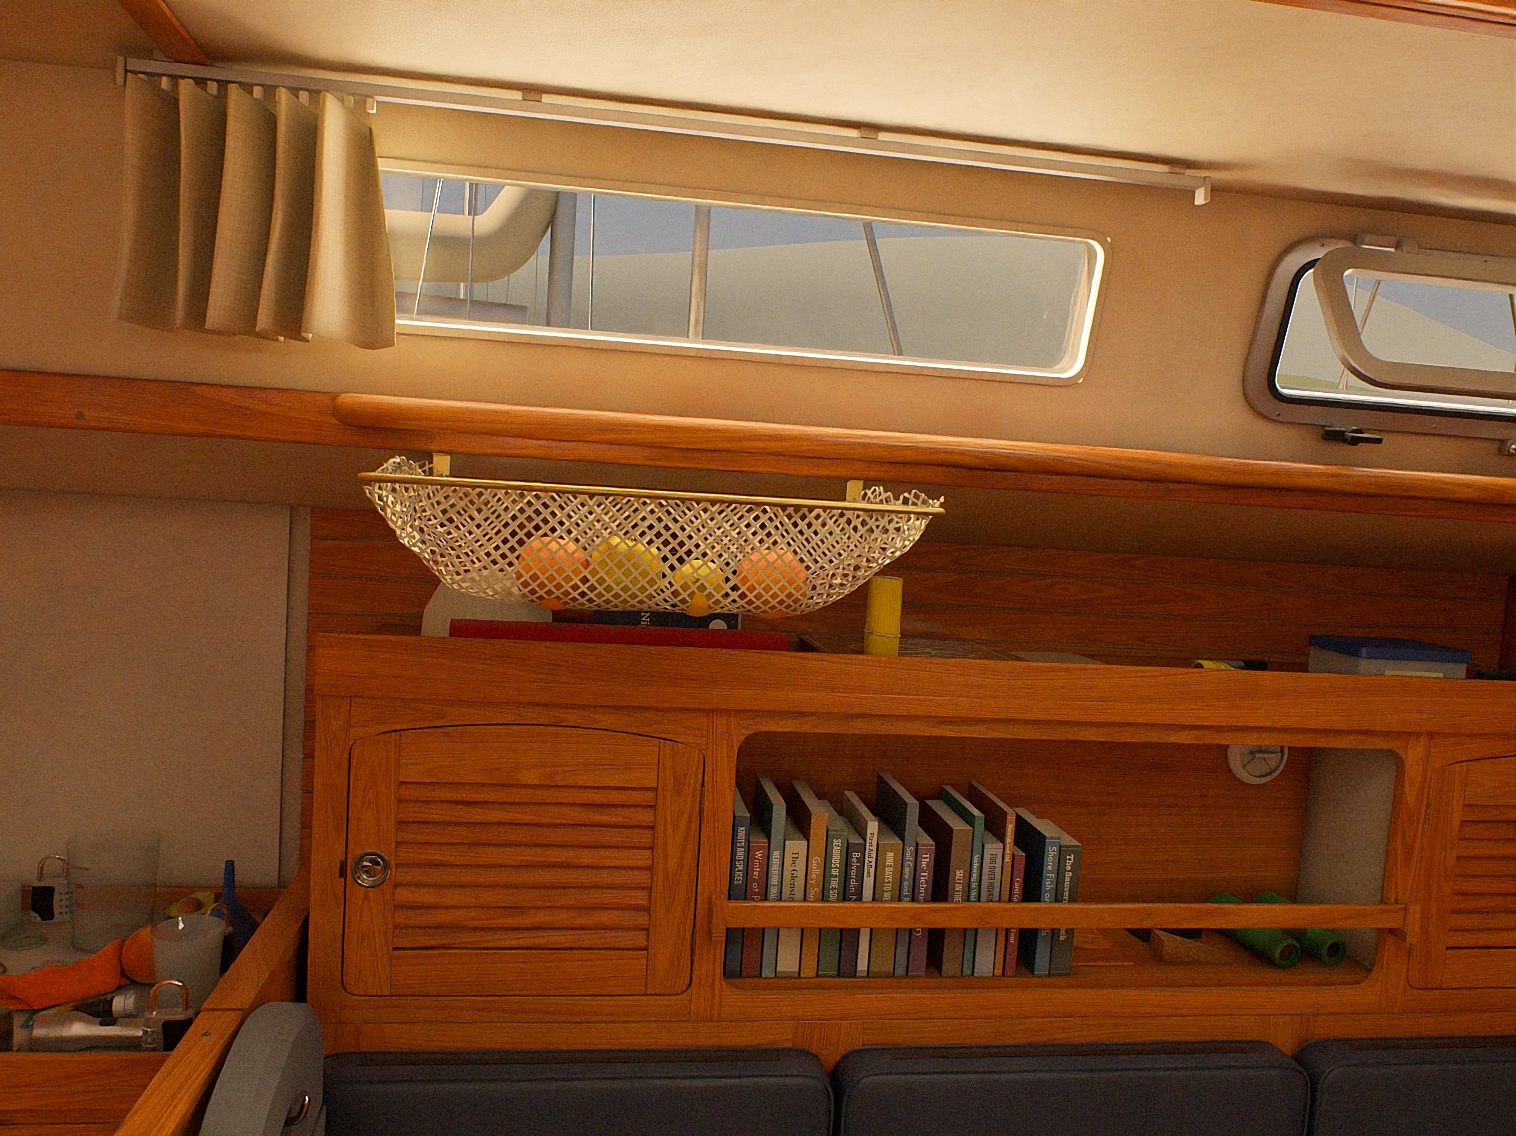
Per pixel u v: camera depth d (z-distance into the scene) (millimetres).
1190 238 1223
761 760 1571
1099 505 1399
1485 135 1016
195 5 900
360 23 918
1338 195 1199
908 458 1209
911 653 1596
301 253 1046
